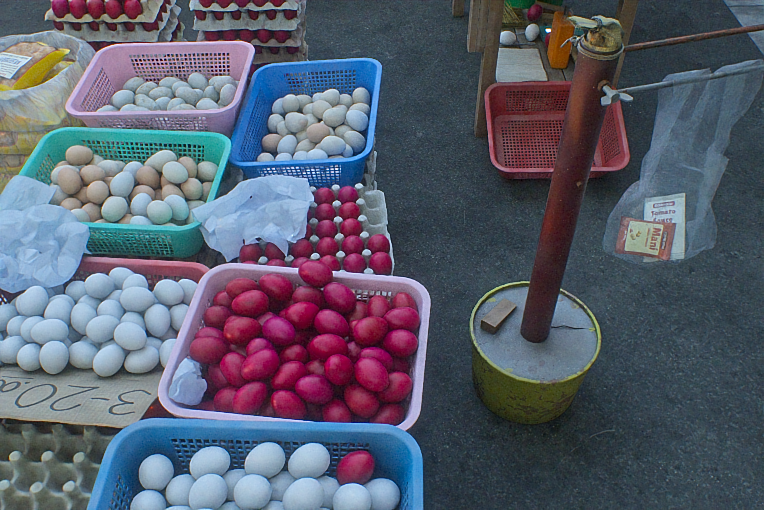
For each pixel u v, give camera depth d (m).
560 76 2.258
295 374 1.122
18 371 1.215
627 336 1.797
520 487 1.522
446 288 1.905
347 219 1.435
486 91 2.199
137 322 1.251
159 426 0.983
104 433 1.164
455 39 2.783
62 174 1.524
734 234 2.047
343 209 1.460
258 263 1.379
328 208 1.457
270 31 2.074
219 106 1.765
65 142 1.647
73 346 1.221
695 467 1.554
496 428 1.618
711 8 2.958
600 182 2.202
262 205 1.418
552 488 1.520
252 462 0.963
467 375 1.716
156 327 1.258
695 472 1.546
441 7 2.958
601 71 1.095
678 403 1.664
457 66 2.651
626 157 2.113
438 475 1.540
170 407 1.099
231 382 1.139
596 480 1.533
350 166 1.616
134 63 2.081
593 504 1.496
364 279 1.283
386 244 1.399
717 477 1.538
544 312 1.486
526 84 2.211
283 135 1.809
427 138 2.352
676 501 1.501
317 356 1.146
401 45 2.752
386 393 1.116
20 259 1.317
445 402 1.664
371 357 1.119
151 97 1.826
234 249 1.390
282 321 1.173
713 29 2.840
